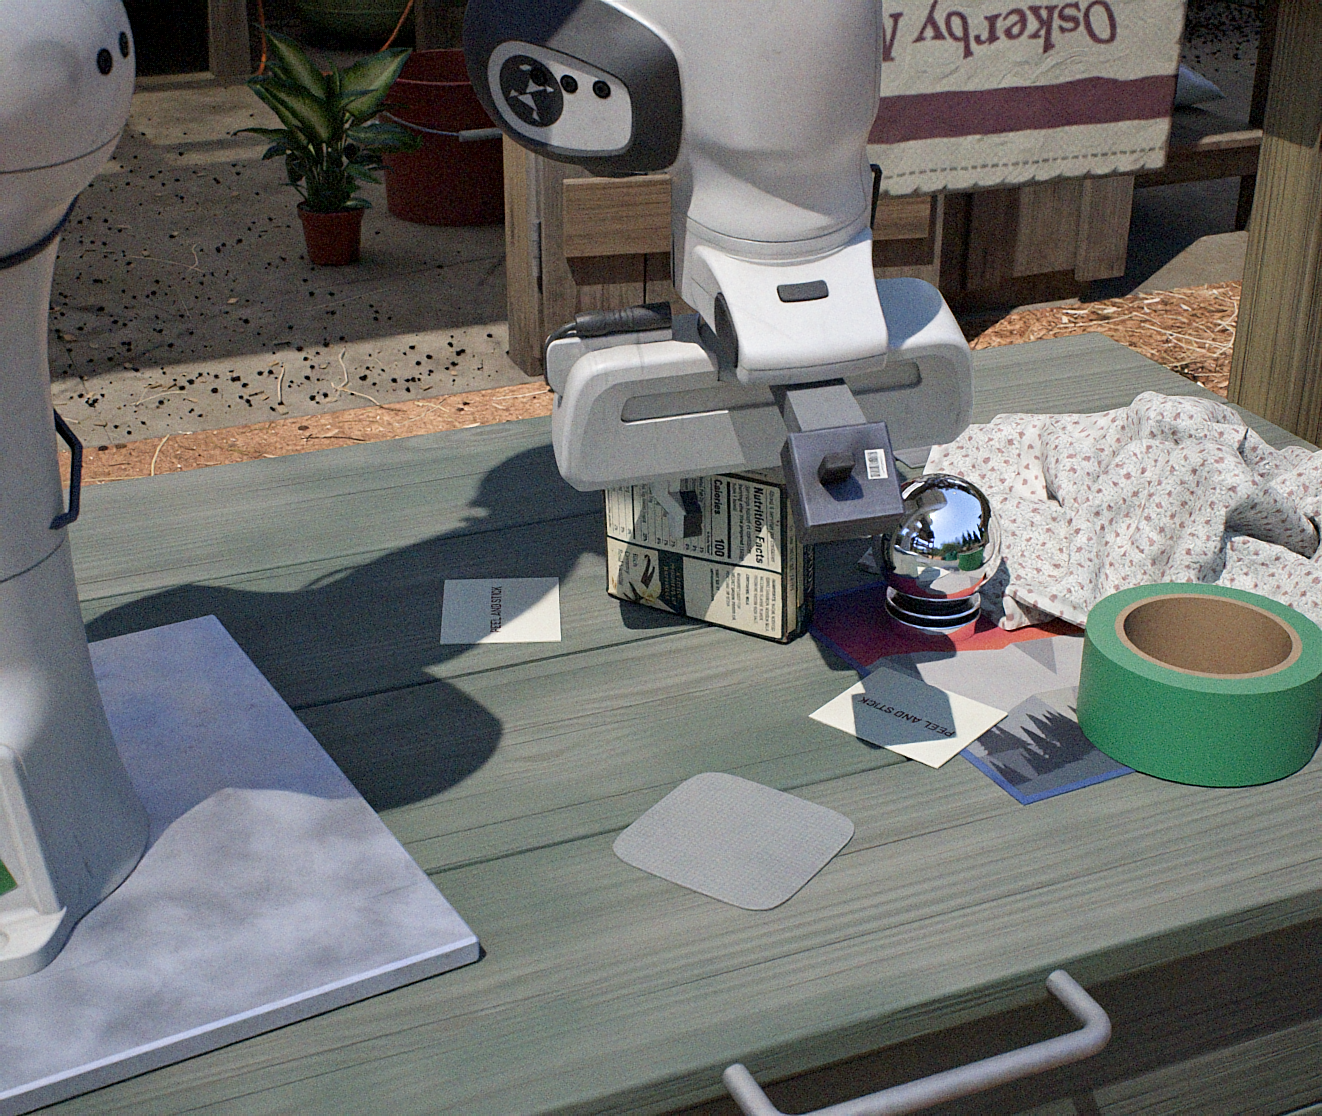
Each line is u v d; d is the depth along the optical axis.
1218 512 0.994
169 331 3.176
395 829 0.854
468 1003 0.748
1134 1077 0.863
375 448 1.238
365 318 3.241
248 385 2.950
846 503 0.801
